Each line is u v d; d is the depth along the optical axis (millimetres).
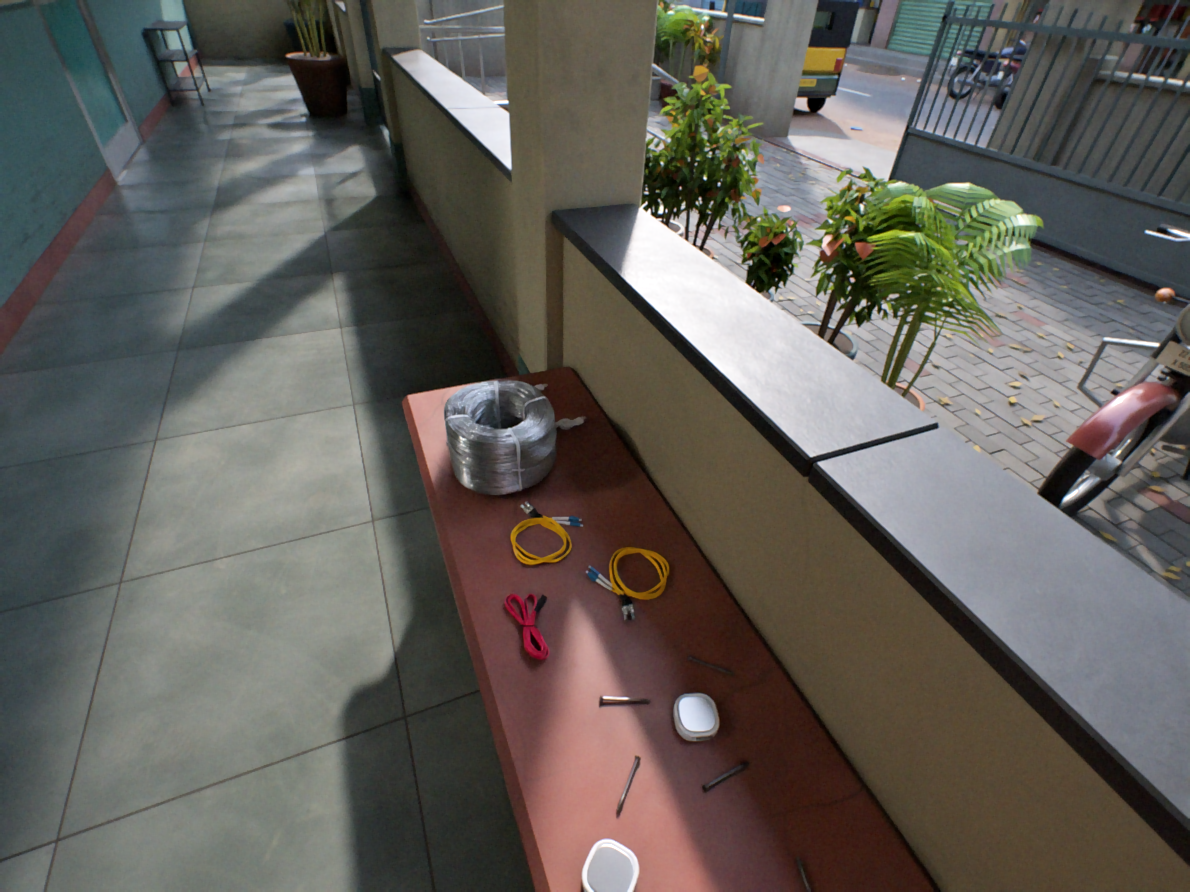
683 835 693
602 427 1299
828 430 722
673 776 743
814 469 673
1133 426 1976
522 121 1306
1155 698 465
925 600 602
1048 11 4599
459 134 2158
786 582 827
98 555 1515
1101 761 440
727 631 911
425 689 1280
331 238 3254
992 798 577
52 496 1666
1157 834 415
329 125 5346
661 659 868
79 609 1392
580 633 896
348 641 1360
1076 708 456
